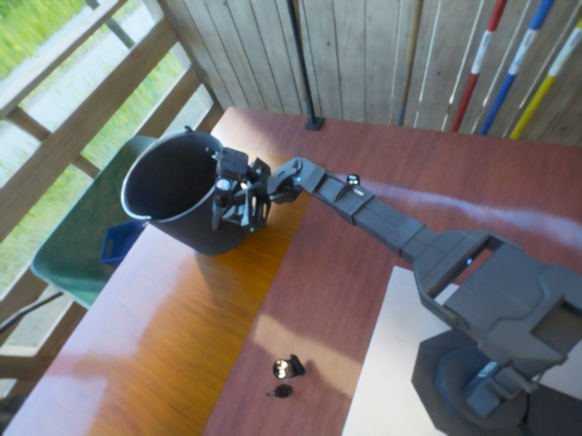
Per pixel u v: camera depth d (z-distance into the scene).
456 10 1.077
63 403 0.772
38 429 0.756
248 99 2.007
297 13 1.180
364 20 1.244
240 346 0.720
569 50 0.938
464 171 0.791
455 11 1.081
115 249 1.433
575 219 0.658
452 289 0.640
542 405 0.472
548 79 1.036
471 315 0.245
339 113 1.767
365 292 0.704
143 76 1.604
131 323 0.837
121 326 0.841
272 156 1.016
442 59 1.248
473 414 0.469
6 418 1.169
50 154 1.306
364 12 1.216
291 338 0.698
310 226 0.836
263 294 0.772
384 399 0.576
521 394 0.465
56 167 1.340
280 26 1.430
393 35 1.246
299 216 0.862
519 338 0.220
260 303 0.762
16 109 1.180
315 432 0.594
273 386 0.657
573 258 0.622
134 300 0.874
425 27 1.169
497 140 0.810
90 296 1.141
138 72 1.572
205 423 0.656
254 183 0.486
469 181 0.773
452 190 0.773
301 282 0.760
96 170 1.531
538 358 0.209
